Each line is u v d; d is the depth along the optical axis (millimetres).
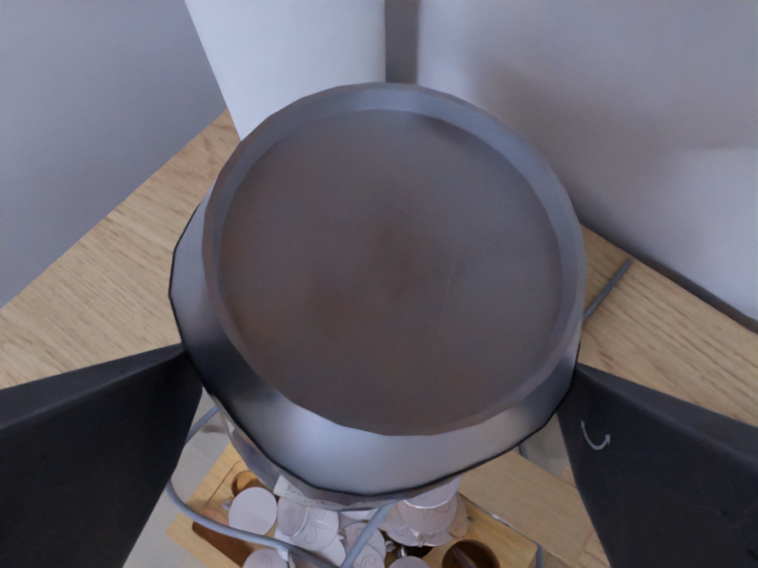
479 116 99
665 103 342
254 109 343
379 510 236
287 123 95
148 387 88
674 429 75
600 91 366
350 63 333
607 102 369
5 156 514
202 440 386
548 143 431
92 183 604
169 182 462
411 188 96
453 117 101
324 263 90
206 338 86
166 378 93
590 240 432
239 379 83
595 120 386
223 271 88
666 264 444
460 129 102
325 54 317
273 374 79
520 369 89
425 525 253
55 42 490
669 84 332
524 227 97
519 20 366
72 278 433
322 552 305
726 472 67
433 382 86
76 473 73
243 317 86
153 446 91
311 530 308
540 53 375
